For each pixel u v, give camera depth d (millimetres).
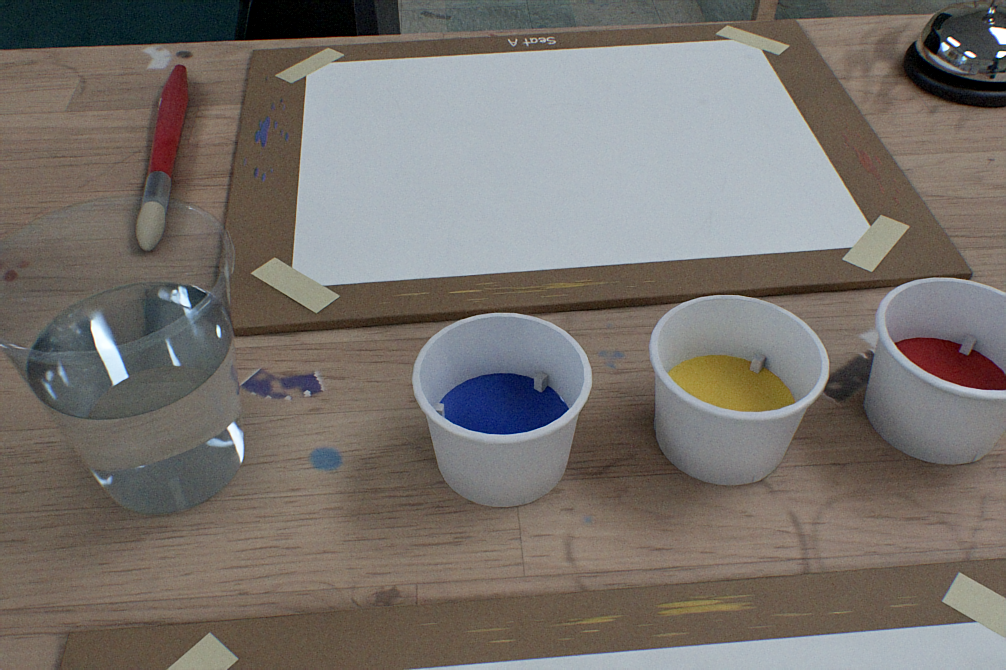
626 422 431
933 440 403
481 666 342
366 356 462
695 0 2387
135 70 660
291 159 571
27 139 600
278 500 402
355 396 444
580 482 408
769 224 522
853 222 523
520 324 408
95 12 1036
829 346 464
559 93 622
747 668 341
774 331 415
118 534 391
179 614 365
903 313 428
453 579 375
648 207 534
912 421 403
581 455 418
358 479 410
